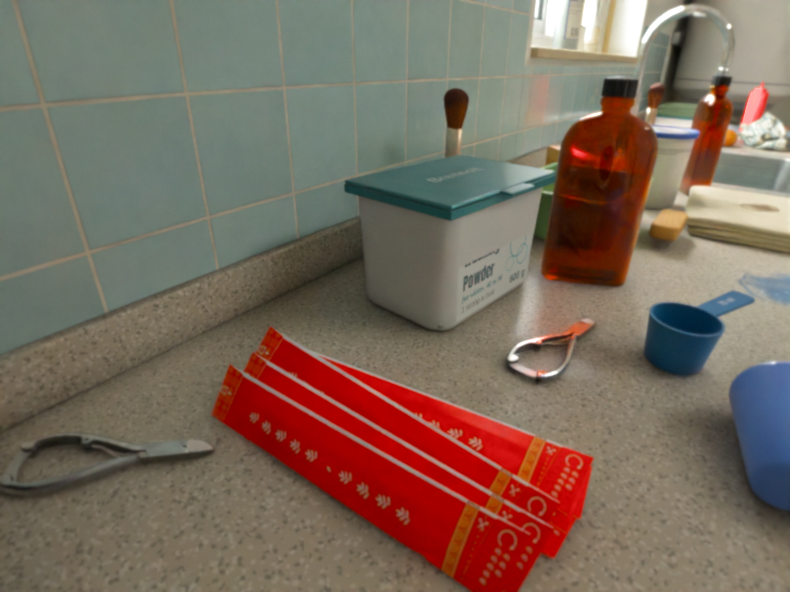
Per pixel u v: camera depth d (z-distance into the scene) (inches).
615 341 16.12
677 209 30.80
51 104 11.06
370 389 11.31
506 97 31.72
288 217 18.55
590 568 8.82
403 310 17.10
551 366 14.79
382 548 9.21
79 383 13.19
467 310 16.70
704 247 24.46
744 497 10.24
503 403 13.19
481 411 12.88
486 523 8.59
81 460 11.09
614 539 9.37
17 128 10.64
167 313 14.94
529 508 9.00
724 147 55.13
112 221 13.06
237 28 14.48
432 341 16.06
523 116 35.02
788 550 9.05
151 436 11.88
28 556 8.84
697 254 23.54
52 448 11.41
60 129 11.37
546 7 48.32
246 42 14.88
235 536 9.40
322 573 8.73
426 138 25.06
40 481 10.08
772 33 71.21
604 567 8.84
